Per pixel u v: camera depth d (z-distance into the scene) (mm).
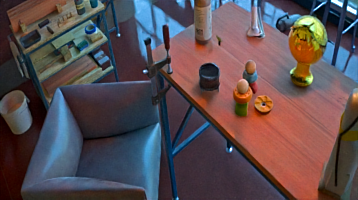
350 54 3161
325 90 1356
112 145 2023
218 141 2616
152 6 4009
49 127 1843
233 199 2279
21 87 3246
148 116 2091
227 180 2382
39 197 1574
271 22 3602
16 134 2835
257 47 1574
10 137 2817
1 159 2664
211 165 2477
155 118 2148
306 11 3699
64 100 2017
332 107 1292
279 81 1413
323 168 1104
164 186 2394
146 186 1861
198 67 1514
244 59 1524
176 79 1474
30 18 2577
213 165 2476
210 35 1610
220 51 1576
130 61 3354
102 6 2696
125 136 2083
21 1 4464
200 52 1583
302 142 1196
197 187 2366
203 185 2373
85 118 2008
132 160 1940
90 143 2069
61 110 1954
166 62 1459
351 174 975
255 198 2268
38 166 1678
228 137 1270
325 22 3336
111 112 1996
